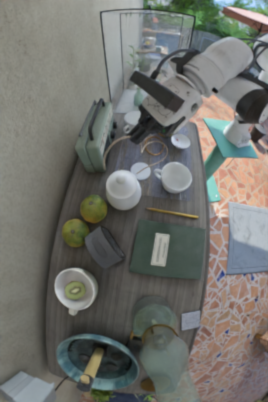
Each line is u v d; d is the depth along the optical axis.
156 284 0.350
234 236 1.184
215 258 1.118
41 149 0.317
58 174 0.424
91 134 0.350
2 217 0.209
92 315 0.308
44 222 0.368
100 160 0.416
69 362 0.193
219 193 1.369
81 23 0.239
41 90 0.247
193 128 0.578
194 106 0.229
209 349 0.724
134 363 0.206
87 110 0.539
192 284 0.346
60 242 0.391
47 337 0.255
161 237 0.389
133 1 0.535
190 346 0.261
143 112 0.282
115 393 0.466
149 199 0.448
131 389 0.171
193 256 0.367
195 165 0.499
